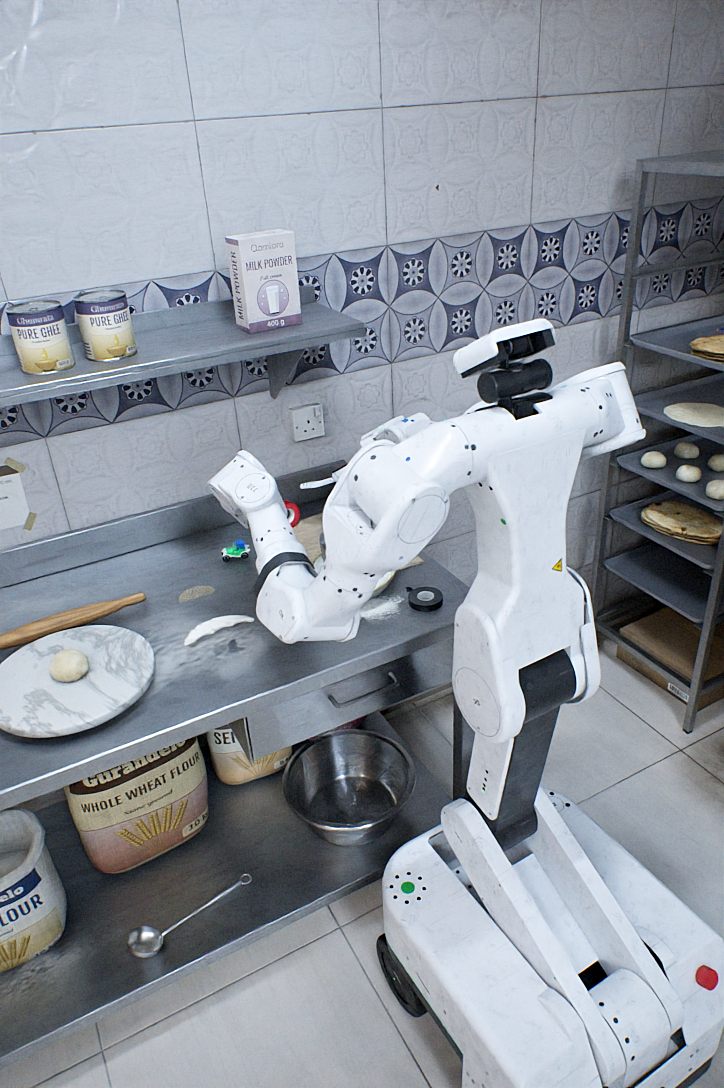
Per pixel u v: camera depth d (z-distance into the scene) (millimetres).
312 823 1881
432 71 1829
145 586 1798
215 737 2049
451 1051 1723
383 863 1918
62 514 1856
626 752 2462
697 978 1488
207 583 1795
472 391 2280
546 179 2097
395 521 1075
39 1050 1772
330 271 1917
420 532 1117
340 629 1266
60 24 1460
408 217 1955
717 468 2367
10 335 1616
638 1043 1393
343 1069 1703
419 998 1637
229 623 1622
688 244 2437
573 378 1310
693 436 2590
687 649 2682
